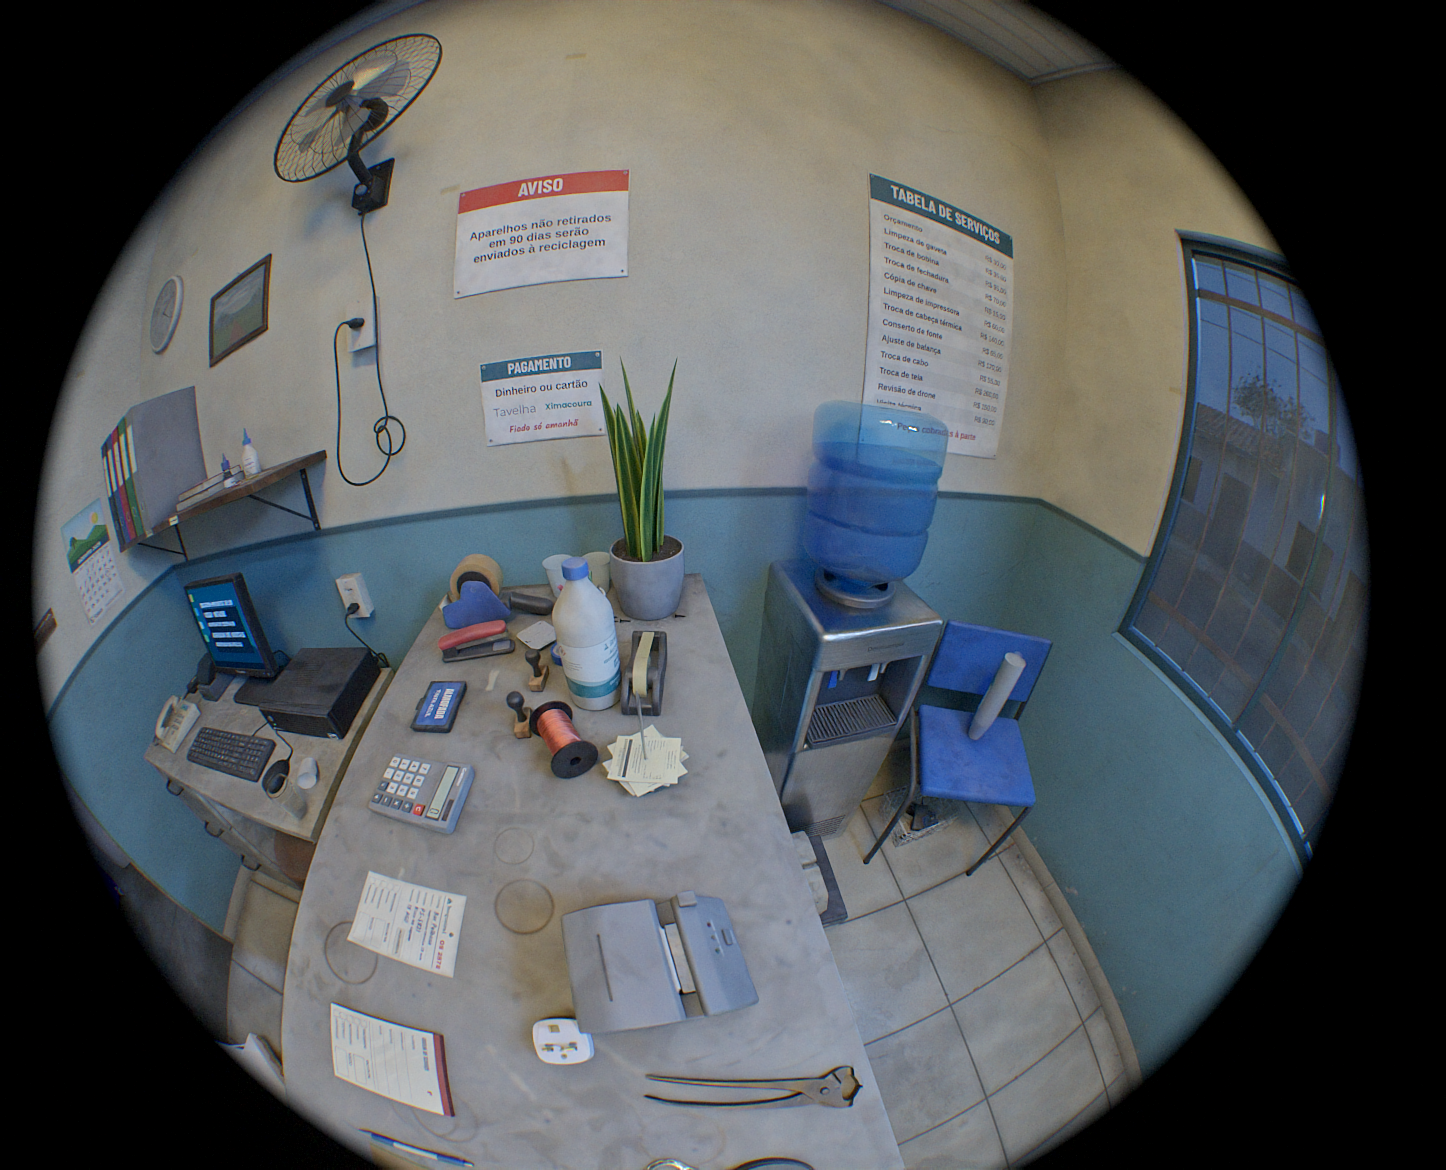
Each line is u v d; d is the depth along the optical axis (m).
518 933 0.289
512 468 0.790
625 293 0.657
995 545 1.117
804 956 0.283
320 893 0.244
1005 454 0.958
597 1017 0.174
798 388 0.806
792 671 0.871
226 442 0.535
